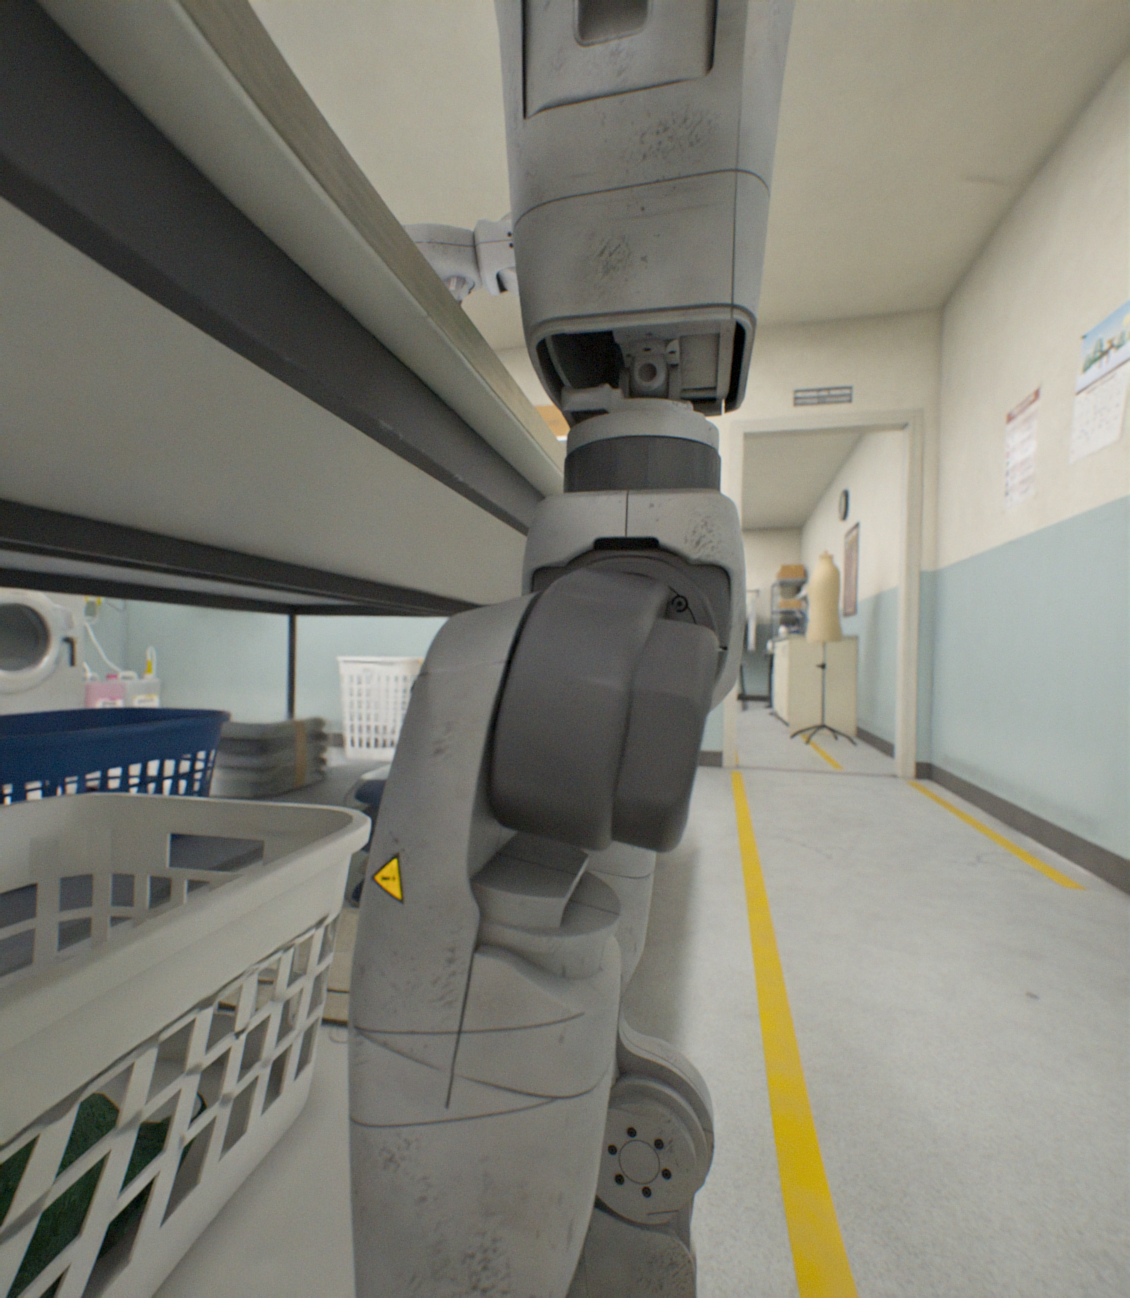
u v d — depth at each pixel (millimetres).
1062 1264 878
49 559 1505
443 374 453
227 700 4986
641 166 294
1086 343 2420
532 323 330
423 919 234
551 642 234
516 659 233
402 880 237
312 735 2244
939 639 3817
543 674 229
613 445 341
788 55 2368
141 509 928
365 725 4219
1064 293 2600
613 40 289
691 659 231
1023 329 2887
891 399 3976
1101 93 2661
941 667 3773
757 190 296
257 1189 576
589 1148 246
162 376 470
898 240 3299
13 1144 377
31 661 3429
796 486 7942
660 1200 451
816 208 3068
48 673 3402
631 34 287
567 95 291
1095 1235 923
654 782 225
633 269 311
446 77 2442
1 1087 362
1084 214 2565
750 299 311
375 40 2342
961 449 3539
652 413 339
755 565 10498
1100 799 2227
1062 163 2785
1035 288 2820
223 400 512
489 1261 240
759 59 281
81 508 933
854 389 4021
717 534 312
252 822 755
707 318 312
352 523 990
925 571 3935
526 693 229
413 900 235
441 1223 242
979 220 3190
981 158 2846
